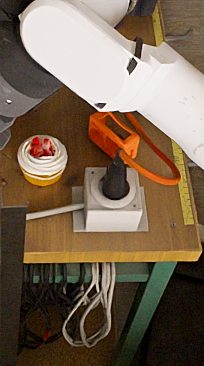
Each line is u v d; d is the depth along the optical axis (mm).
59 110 855
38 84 538
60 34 475
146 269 843
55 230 740
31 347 1038
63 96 872
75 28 467
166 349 1336
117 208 709
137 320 987
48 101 863
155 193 788
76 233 740
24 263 815
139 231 751
